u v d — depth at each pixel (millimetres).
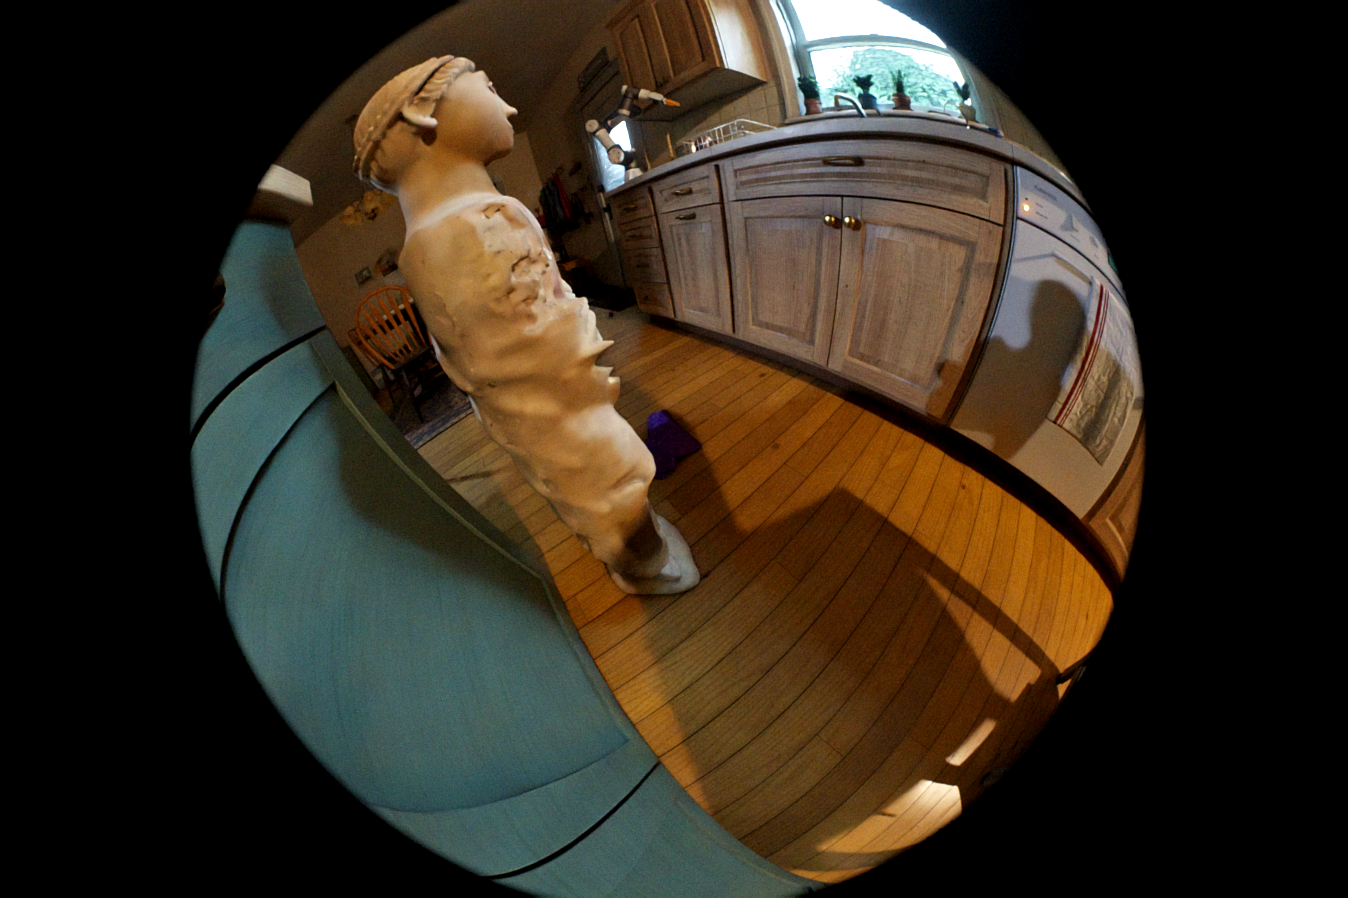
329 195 955
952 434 646
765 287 926
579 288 2050
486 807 51
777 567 573
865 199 475
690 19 371
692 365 1310
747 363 1238
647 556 484
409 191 125
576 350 230
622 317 2115
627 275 2779
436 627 165
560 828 67
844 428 835
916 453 691
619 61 742
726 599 545
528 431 254
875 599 455
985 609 322
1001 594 320
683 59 591
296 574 61
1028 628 215
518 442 262
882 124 287
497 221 138
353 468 165
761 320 1035
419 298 141
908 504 587
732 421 966
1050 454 312
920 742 196
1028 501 425
